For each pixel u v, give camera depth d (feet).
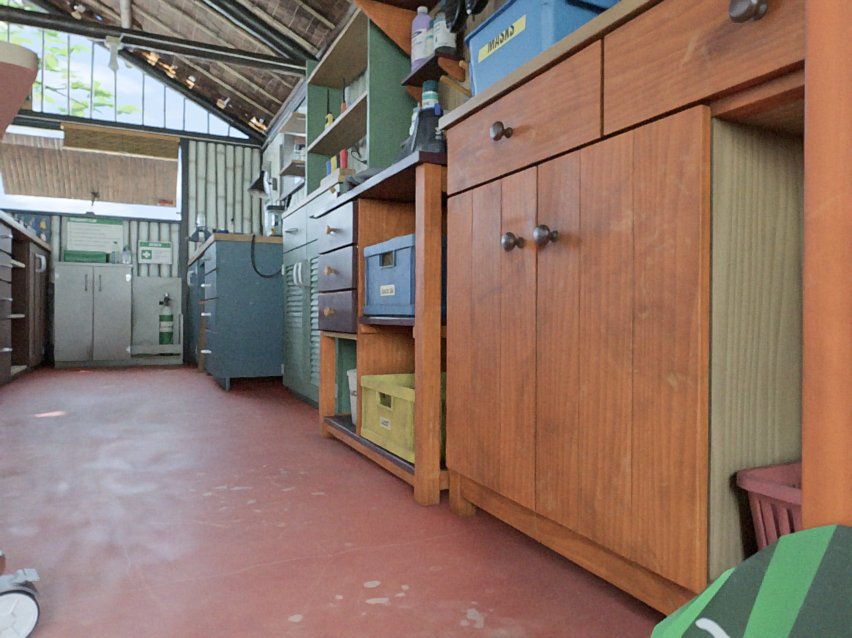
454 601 2.901
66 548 3.522
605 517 2.712
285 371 9.794
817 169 0.716
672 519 2.369
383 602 2.887
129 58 16.192
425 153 4.285
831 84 0.702
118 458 5.701
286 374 9.728
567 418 2.956
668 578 2.387
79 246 15.718
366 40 8.467
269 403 9.231
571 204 2.932
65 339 14.831
